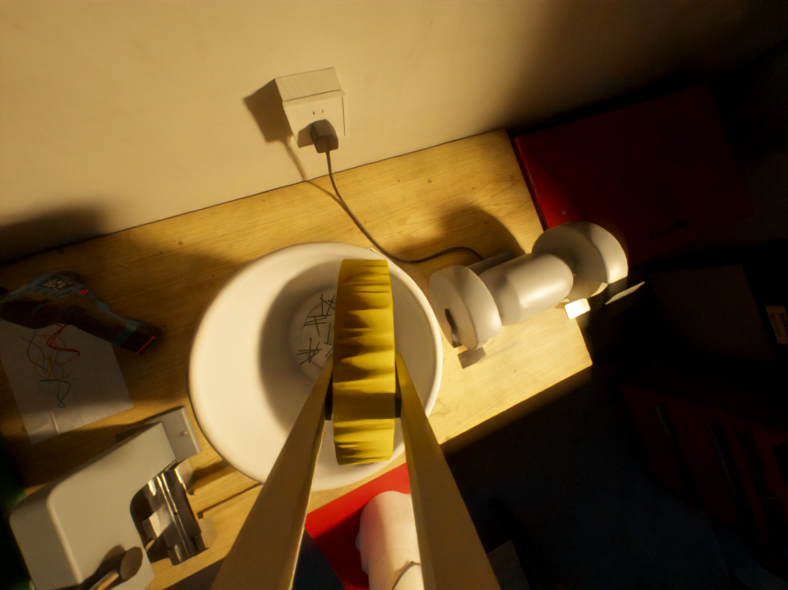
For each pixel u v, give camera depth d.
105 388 0.485
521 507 1.537
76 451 0.472
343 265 0.124
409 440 0.078
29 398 0.464
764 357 1.257
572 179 0.695
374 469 0.301
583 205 0.696
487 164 0.663
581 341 0.685
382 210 0.605
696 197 0.774
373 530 0.577
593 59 0.537
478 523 1.483
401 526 0.573
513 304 0.452
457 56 0.397
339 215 0.585
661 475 1.511
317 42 0.300
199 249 0.529
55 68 0.237
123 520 0.370
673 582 1.705
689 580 1.729
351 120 0.448
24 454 0.458
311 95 0.330
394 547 0.522
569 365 0.674
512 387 0.640
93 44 0.231
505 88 0.522
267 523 0.054
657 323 1.657
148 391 0.498
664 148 0.762
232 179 0.485
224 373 0.315
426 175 0.630
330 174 0.495
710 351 1.451
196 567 0.496
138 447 0.429
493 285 0.463
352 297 0.106
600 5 0.403
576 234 0.481
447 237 0.631
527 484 1.553
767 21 0.655
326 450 0.338
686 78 0.827
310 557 1.310
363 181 0.600
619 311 1.749
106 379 0.487
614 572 1.628
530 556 1.164
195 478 0.504
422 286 0.612
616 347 1.686
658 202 0.746
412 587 0.450
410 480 0.074
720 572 1.781
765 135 1.030
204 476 0.507
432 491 0.063
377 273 0.119
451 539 0.054
